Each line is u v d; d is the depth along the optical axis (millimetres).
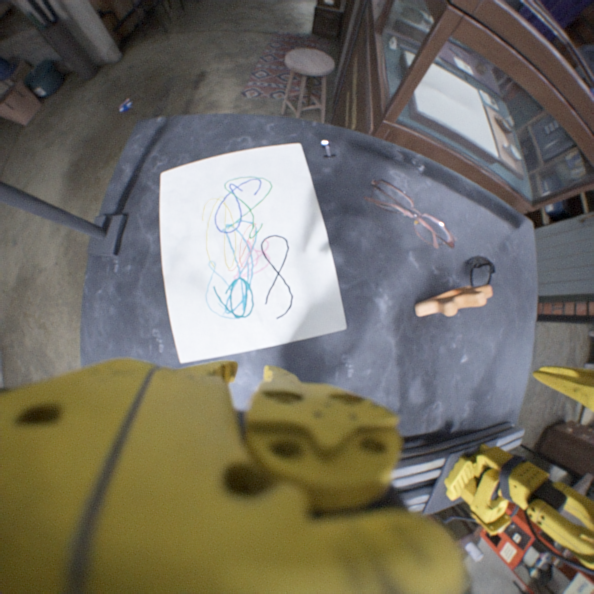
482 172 253
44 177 774
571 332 1368
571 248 613
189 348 207
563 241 657
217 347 211
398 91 172
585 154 118
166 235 204
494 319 256
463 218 250
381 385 231
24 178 741
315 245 222
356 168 230
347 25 645
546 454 1197
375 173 233
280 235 218
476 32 75
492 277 256
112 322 195
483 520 135
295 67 575
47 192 785
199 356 208
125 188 196
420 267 238
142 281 201
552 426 1306
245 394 214
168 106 895
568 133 111
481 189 259
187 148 206
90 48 637
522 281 269
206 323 210
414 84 152
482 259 227
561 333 1322
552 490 87
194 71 908
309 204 222
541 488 95
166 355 204
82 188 831
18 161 720
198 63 910
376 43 233
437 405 241
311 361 222
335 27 943
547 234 755
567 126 105
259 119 216
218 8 912
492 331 255
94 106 812
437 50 104
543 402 1283
